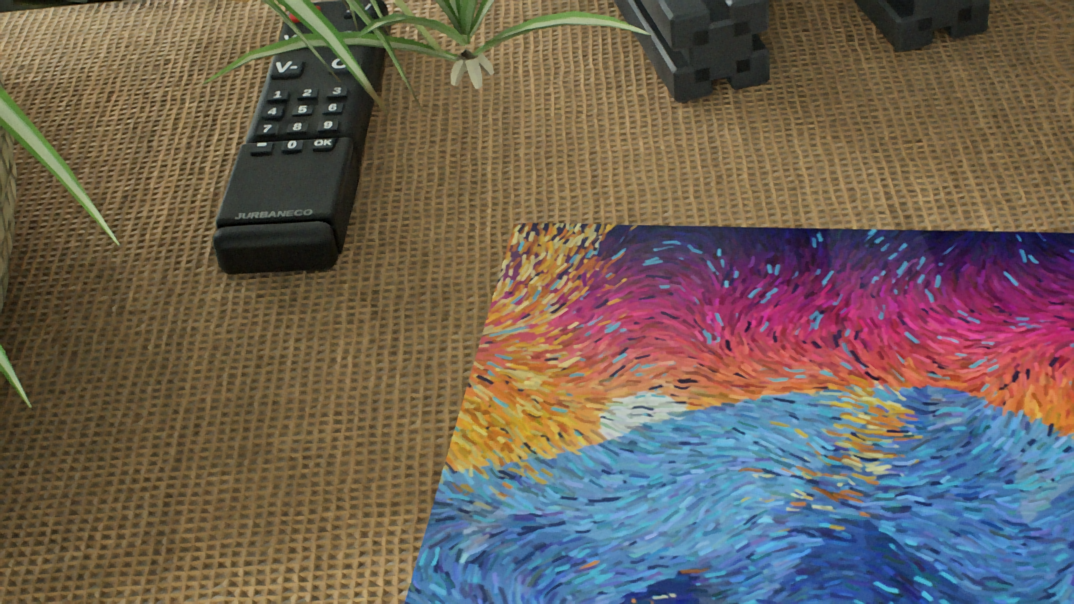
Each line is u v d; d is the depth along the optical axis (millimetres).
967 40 635
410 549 458
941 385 486
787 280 532
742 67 616
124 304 560
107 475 494
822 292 525
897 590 427
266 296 555
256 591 452
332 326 539
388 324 536
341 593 448
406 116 635
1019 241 535
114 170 627
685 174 585
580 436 485
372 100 634
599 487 468
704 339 513
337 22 661
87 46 706
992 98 602
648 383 500
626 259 549
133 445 504
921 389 485
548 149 607
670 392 496
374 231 578
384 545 460
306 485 482
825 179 574
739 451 473
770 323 516
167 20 717
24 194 620
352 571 454
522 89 642
